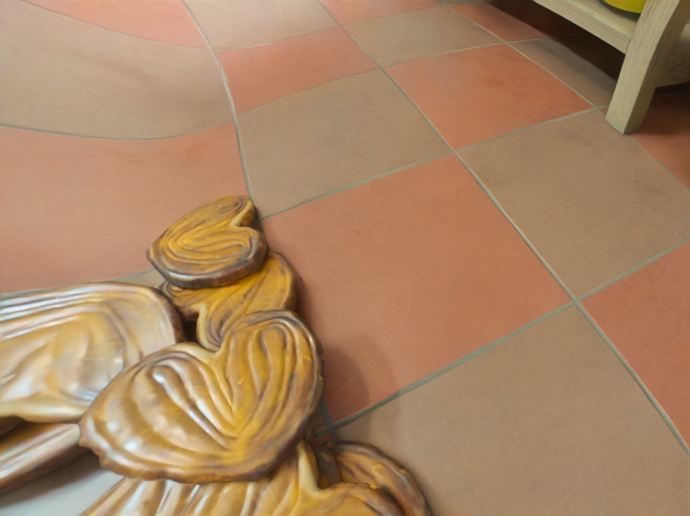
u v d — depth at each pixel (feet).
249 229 1.026
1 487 0.711
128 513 0.627
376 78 1.624
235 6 2.043
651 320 1.035
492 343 0.975
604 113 1.567
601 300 1.062
